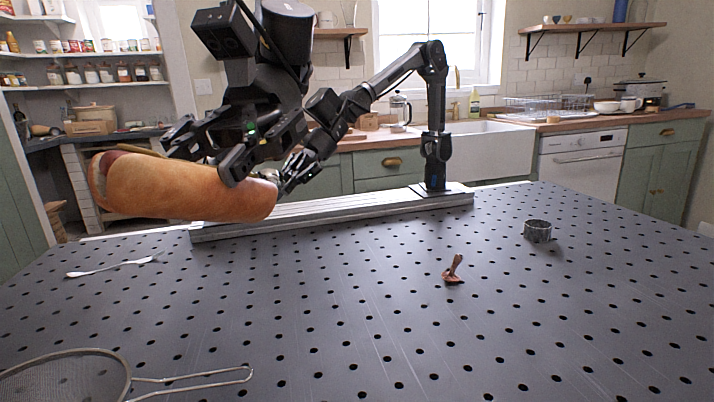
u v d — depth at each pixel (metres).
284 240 0.949
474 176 1.976
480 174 1.982
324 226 1.027
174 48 1.949
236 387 0.494
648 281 0.687
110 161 0.239
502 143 1.956
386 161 1.821
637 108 2.308
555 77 2.595
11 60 3.124
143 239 1.002
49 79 3.118
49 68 3.084
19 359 0.568
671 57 2.588
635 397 0.449
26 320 0.666
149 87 3.444
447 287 0.701
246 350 0.562
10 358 0.572
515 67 2.493
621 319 0.588
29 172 2.072
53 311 0.690
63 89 3.119
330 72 2.195
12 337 0.621
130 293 0.737
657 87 2.386
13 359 0.569
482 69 2.617
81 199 3.161
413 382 0.487
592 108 2.545
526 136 1.980
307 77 0.426
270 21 0.382
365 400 0.464
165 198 0.253
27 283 0.798
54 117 3.326
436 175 1.116
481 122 2.411
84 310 0.688
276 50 0.391
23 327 0.647
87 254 0.926
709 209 2.479
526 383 0.477
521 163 2.028
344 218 1.049
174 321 0.641
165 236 1.014
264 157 0.321
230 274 0.791
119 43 3.202
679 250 0.795
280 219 1.001
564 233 0.906
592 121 2.066
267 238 0.966
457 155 1.909
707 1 2.341
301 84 0.412
